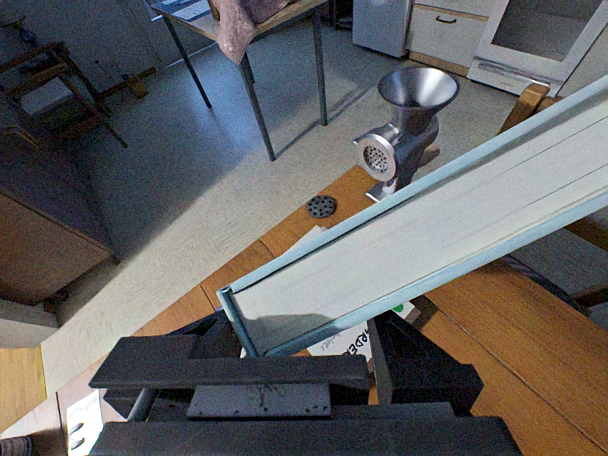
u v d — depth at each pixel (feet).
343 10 8.587
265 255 1.471
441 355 0.314
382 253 0.349
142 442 0.198
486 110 5.328
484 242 0.334
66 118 5.646
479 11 4.893
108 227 5.193
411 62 6.790
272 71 7.712
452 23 5.380
